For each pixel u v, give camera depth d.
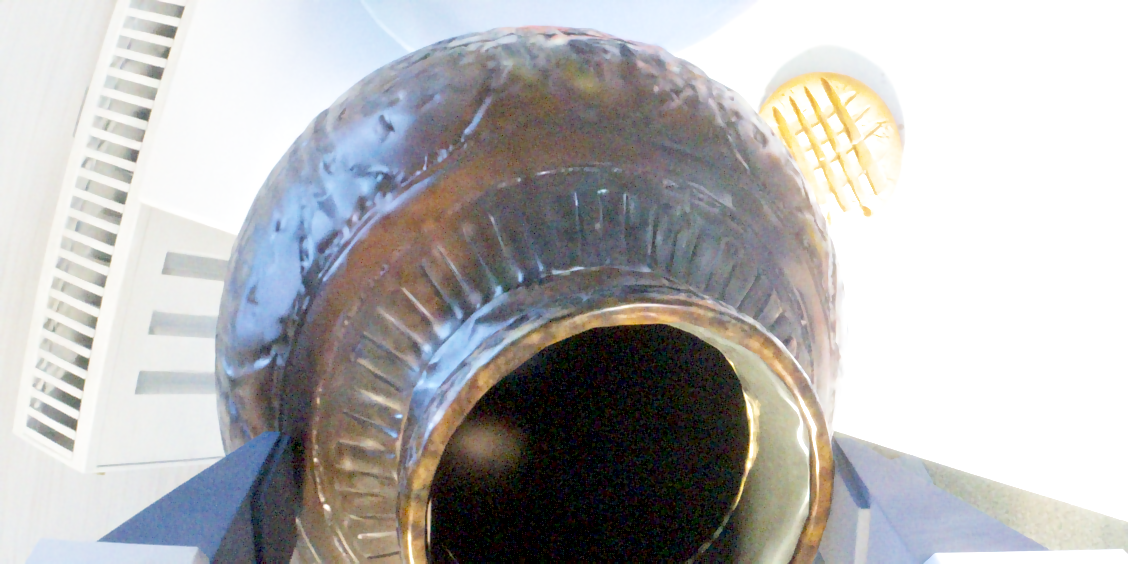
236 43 0.600
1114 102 0.566
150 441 0.739
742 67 0.578
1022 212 0.569
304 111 0.596
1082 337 0.567
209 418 0.801
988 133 0.570
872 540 0.239
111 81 0.680
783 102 0.565
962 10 0.571
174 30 0.726
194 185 0.602
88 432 0.672
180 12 0.725
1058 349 0.567
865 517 0.241
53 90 0.672
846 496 0.249
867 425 0.574
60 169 0.705
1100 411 0.566
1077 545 1.305
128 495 0.872
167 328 0.740
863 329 0.574
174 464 0.770
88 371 0.672
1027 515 1.309
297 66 0.597
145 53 0.704
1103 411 0.566
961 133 0.571
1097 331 0.566
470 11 0.556
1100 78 0.566
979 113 0.570
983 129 0.570
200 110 0.602
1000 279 0.569
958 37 0.571
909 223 0.572
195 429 0.787
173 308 0.732
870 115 0.562
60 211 0.675
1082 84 0.567
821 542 0.270
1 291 0.673
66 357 0.708
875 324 0.574
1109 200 0.566
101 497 0.837
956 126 0.571
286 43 0.597
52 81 0.668
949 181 0.571
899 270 0.573
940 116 0.571
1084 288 0.567
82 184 0.682
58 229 0.675
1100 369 0.566
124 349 0.691
